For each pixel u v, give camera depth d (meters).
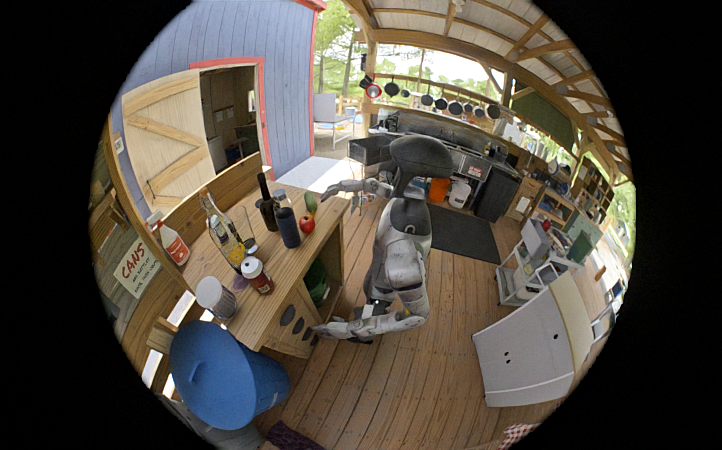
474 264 1.643
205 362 0.282
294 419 0.475
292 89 2.249
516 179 1.812
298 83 2.302
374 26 1.504
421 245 0.360
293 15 1.182
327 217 0.722
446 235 1.980
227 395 0.216
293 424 0.435
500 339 0.673
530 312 0.518
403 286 0.332
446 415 0.494
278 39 1.349
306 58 2.114
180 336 0.310
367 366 0.897
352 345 1.024
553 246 0.716
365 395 0.711
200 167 1.242
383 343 1.045
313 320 0.812
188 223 0.486
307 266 0.551
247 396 0.257
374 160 1.792
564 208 1.793
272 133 2.290
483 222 2.238
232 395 0.228
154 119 0.455
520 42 0.621
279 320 0.472
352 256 1.683
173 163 0.865
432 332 1.100
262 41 1.155
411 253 0.329
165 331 0.280
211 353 0.330
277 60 1.613
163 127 0.595
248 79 2.627
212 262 0.471
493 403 0.385
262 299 0.416
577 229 1.441
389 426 0.490
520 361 0.421
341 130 5.903
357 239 1.863
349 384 0.777
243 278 0.455
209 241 0.542
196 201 0.514
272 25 1.065
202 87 1.929
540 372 0.230
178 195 1.014
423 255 0.369
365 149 1.649
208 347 0.344
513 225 2.253
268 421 0.394
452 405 0.558
